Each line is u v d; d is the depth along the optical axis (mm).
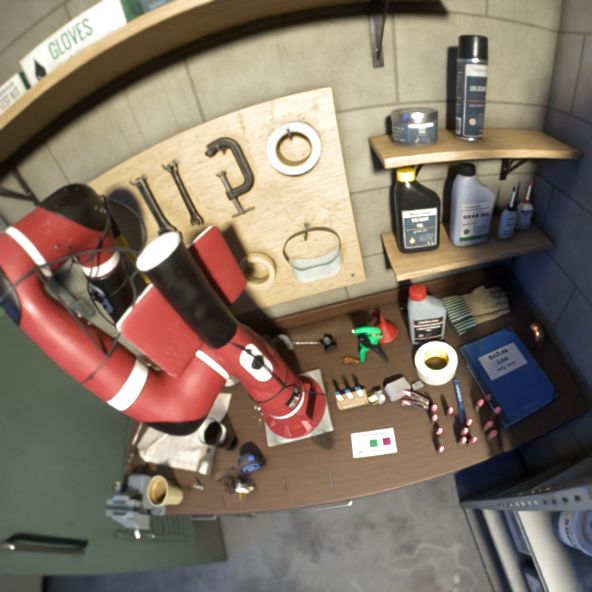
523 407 729
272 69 389
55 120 217
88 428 579
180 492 543
